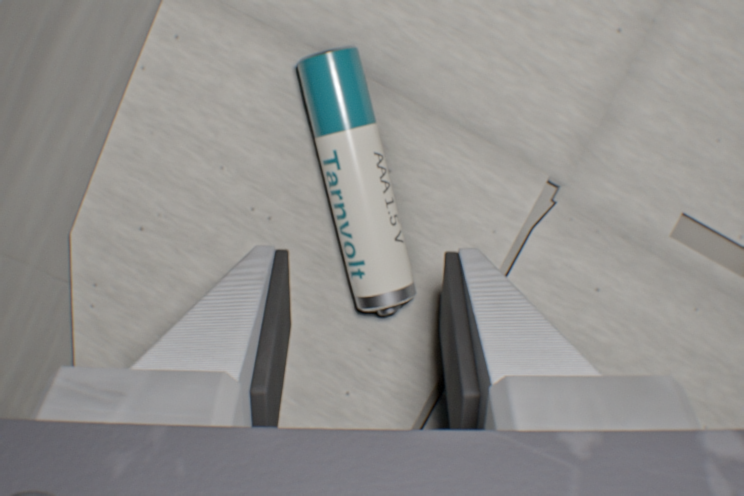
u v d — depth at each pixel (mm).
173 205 159
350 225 147
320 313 159
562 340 100
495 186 155
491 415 84
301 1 153
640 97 152
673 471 62
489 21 152
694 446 65
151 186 158
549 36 152
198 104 156
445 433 66
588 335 158
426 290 158
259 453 64
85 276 161
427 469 63
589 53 152
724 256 158
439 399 160
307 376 161
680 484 61
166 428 66
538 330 103
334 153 146
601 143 154
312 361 161
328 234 158
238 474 62
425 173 156
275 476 62
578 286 157
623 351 158
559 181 155
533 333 102
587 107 153
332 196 149
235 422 83
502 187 155
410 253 157
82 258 161
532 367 94
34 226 163
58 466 63
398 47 153
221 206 158
